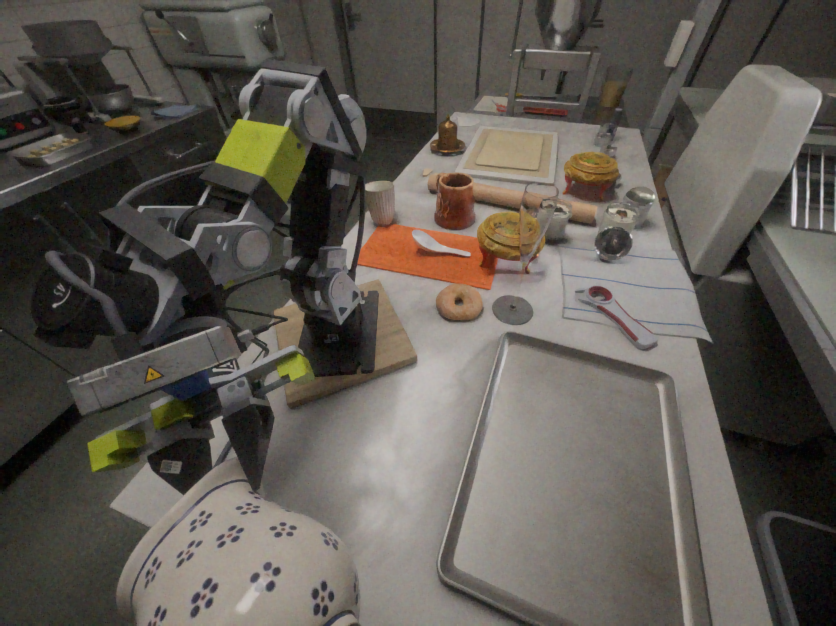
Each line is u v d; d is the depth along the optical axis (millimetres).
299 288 440
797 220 773
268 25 1688
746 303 847
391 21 2731
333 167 393
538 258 736
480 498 410
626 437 459
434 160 1100
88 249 233
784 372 956
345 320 506
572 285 672
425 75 2928
